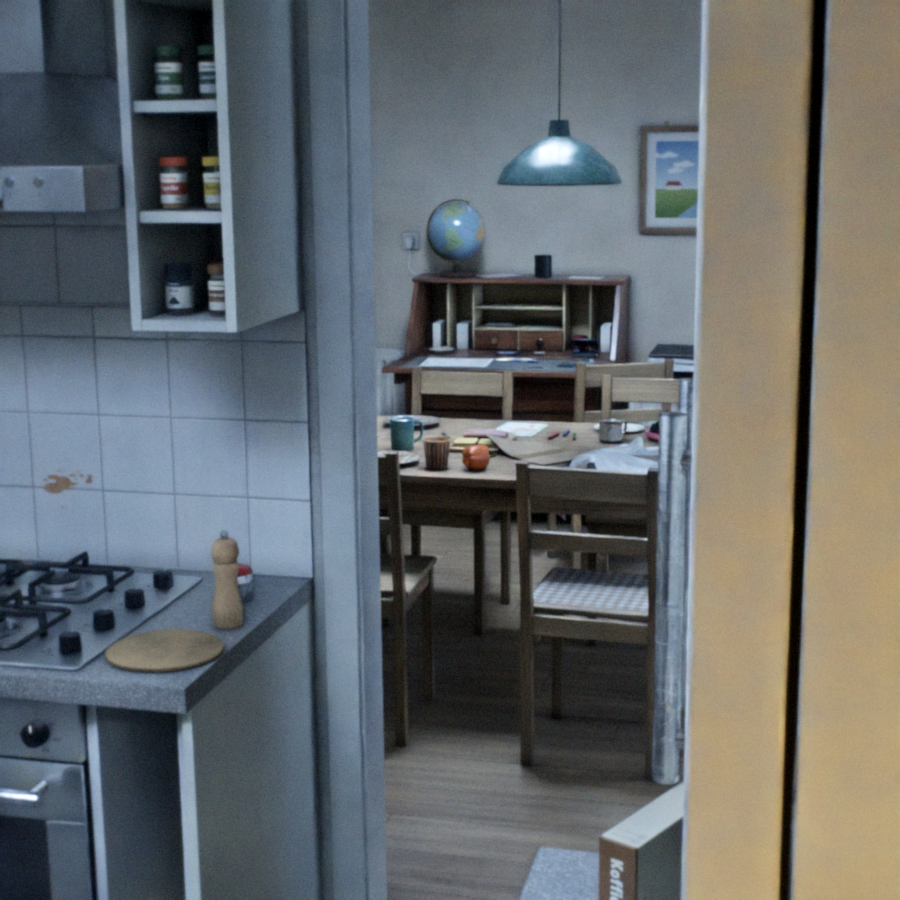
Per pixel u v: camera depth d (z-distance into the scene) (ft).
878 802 0.875
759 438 0.852
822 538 0.851
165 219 8.009
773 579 0.866
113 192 7.904
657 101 21.990
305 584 9.241
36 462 9.663
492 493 14.564
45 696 7.698
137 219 8.024
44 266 9.364
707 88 0.819
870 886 0.887
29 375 9.546
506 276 22.453
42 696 7.702
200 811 7.778
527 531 13.234
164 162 8.073
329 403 9.088
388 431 16.664
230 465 9.343
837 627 0.859
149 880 8.549
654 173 22.174
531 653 13.556
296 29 8.701
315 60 8.672
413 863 11.967
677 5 21.647
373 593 9.576
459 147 22.824
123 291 9.272
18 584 9.220
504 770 13.695
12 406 9.621
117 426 9.473
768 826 0.898
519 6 22.179
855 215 0.810
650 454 15.304
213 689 7.884
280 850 9.008
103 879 8.022
